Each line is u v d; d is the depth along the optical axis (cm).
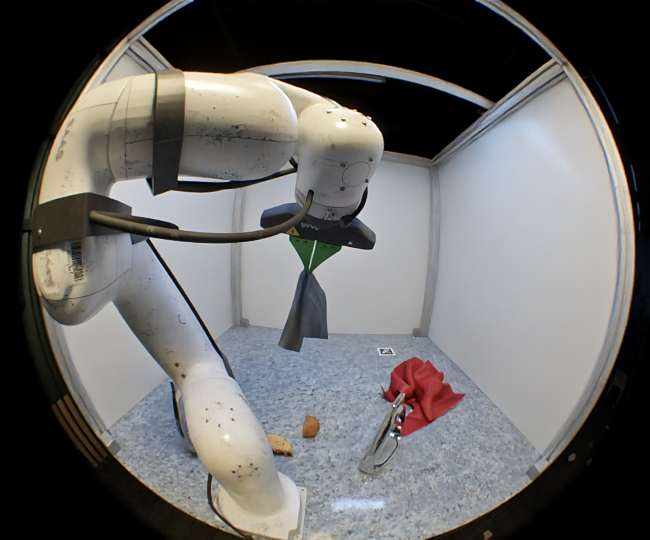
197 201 60.8
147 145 6.1
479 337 55.8
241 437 11.2
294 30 148.8
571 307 21.1
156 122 5.2
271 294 99.0
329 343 88.8
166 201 44.4
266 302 99.4
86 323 16.5
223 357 22.6
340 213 21.0
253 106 8.5
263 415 40.8
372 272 98.2
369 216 95.6
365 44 185.2
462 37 105.8
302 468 26.3
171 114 5.6
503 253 47.8
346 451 31.9
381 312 100.1
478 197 59.6
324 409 46.3
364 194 22.4
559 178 22.6
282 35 157.7
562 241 24.8
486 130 46.4
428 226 96.1
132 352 30.5
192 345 18.6
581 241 18.7
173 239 7.6
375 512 15.3
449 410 42.1
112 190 22.9
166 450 18.5
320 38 173.2
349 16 119.9
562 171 21.0
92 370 14.7
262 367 63.6
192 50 126.5
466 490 14.9
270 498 11.5
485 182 54.2
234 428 11.6
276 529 8.4
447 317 80.1
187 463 18.3
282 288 98.8
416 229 96.2
